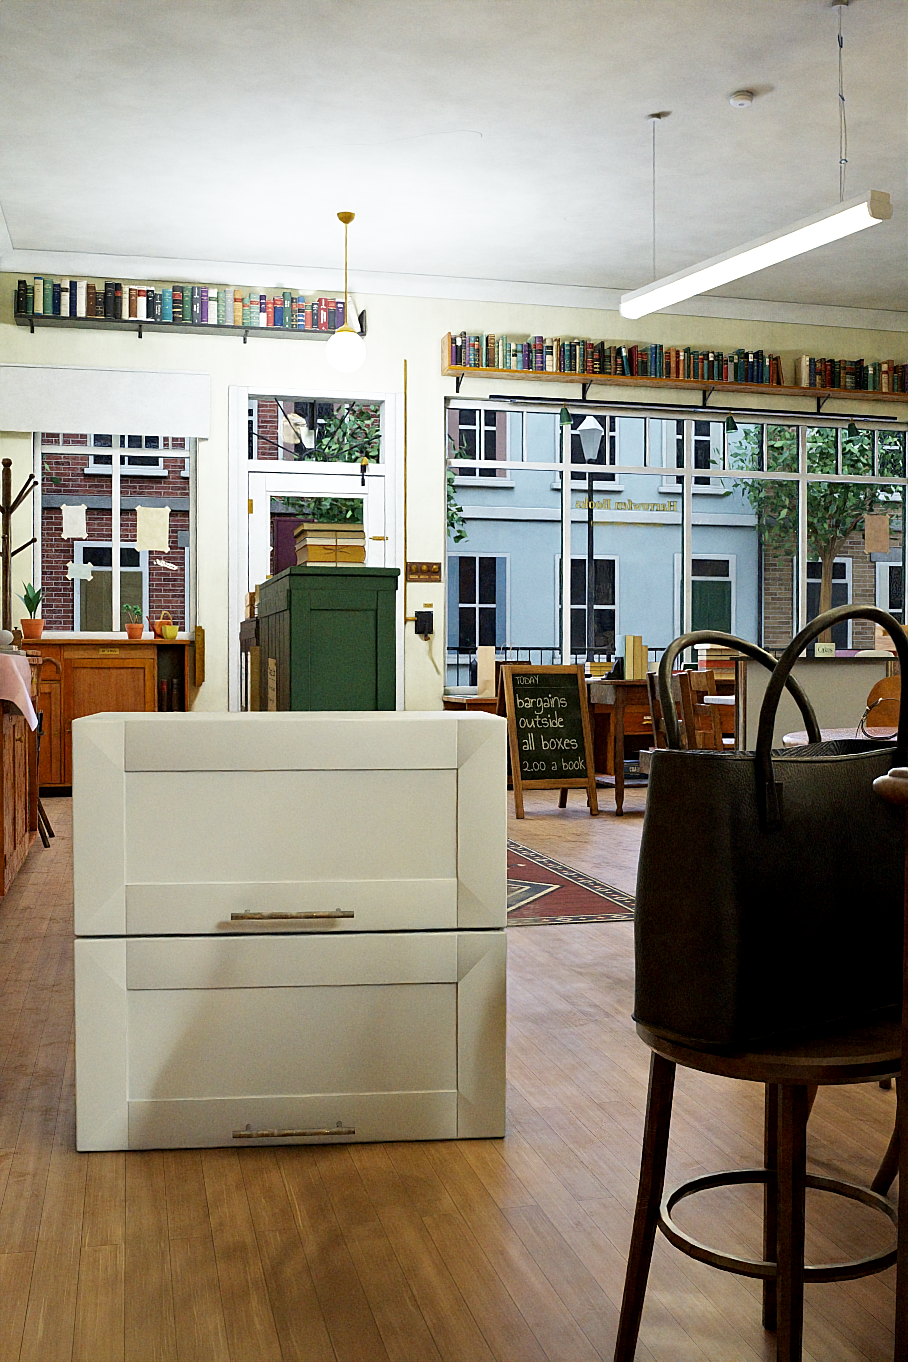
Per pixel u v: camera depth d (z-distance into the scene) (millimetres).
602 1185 2182
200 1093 2343
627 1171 2243
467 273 9199
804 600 10220
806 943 1419
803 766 1431
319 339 9145
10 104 6323
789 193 7567
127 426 8782
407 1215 2062
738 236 8356
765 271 9111
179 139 6787
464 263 8965
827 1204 2097
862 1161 2279
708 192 7565
